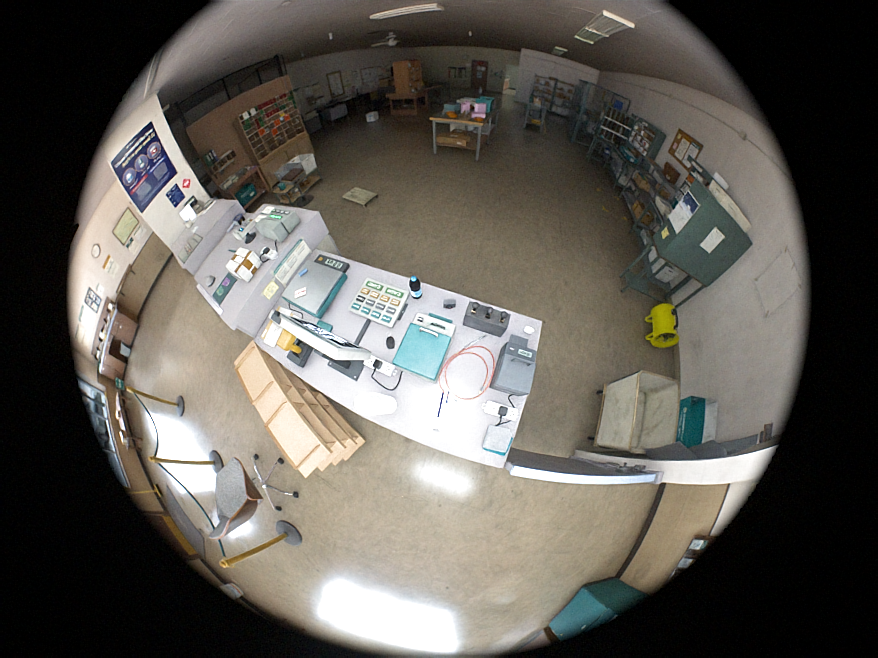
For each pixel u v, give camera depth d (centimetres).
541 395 163.5
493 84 901.4
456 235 259.0
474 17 185.4
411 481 129.7
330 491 119.1
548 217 280.3
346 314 107.8
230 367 169.6
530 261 237.8
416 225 269.4
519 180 331.5
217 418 135.7
